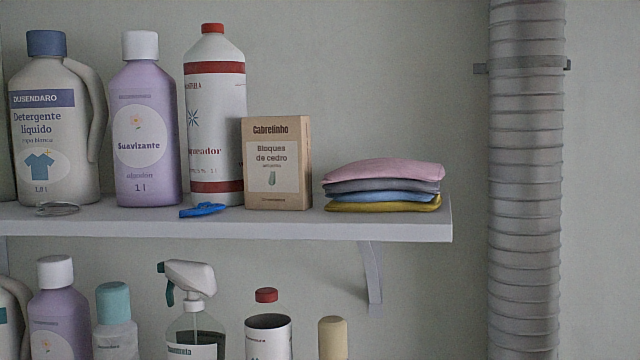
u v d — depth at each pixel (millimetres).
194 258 1041
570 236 912
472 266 947
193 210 774
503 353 860
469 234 942
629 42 862
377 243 968
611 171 889
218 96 827
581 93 883
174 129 873
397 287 976
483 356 962
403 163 812
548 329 843
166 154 865
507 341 853
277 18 958
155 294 1065
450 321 966
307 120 805
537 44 788
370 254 869
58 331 913
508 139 818
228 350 1051
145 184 865
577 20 872
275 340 816
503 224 838
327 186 780
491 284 872
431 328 973
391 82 936
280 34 961
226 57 827
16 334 969
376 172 757
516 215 823
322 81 957
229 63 830
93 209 870
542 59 788
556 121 810
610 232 900
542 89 797
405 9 917
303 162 793
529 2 782
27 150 898
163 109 857
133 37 846
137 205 871
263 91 978
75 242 1084
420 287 968
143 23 1004
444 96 923
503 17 805
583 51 875
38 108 883
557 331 860
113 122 867
